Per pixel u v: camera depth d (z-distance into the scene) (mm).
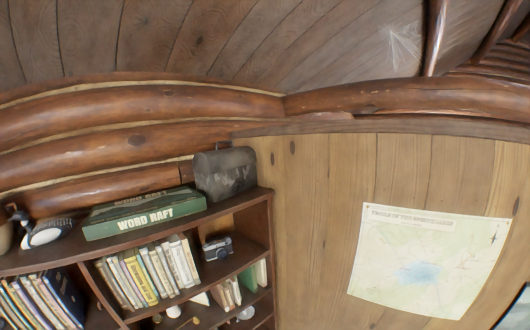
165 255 459
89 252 249
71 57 271
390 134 376
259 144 748
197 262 651
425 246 318
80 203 415
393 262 393
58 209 340
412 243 349
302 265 678
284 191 689
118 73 478
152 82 612
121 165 564
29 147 243
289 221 695
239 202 592
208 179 586
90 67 367
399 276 374
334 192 530
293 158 630
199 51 599
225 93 847
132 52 437
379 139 402
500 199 142
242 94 924
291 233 697
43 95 262
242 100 920
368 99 764
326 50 845
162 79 639
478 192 201
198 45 566
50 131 312
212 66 719
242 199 621
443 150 274
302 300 709
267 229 725
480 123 180
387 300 397
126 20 308
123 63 455
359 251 481
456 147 245
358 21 625
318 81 1197
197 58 632
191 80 738
